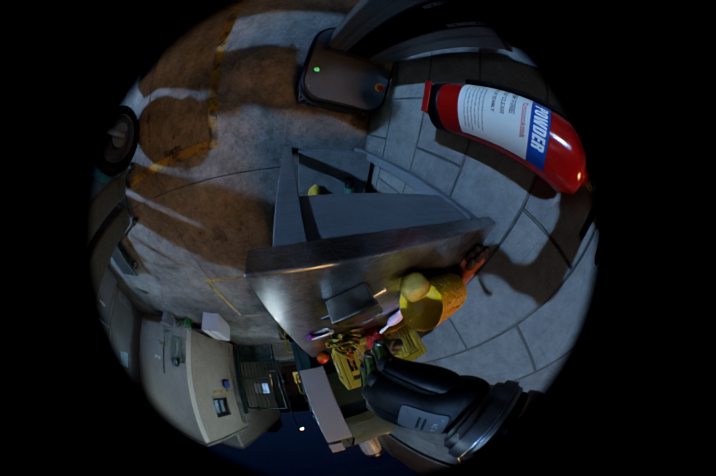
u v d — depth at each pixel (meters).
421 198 0.325
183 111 0.292
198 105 0.331
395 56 0.256
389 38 0.157
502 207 0.236
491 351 0.210
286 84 0.481
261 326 2.194
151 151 0.281
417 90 0.369
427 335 0.520
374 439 0.353
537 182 0.118
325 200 0.252
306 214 0.214
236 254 1.070
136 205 0.354
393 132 0.592
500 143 0.134
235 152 0.628
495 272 0.265
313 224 0.197
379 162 0.629
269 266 0.105
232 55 0.213
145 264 0.620
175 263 0.838
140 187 0.329
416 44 0.146
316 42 0.238
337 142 0.803
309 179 0.723
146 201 0.420
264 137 0.644
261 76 0.396
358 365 0.351
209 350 1.716
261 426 1.442
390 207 0.262
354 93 0.452
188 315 1.400
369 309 0.136
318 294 0.142
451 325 0.403
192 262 0.926
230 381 1.735
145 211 0.443
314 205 0.236
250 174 0.748
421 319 0.180
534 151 0.066
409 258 0.156
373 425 0.448
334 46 0.254
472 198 0.326
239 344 2.861
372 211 0.241
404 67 0.353
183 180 0.550
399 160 0.606
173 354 0.811
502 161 0.203
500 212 0.244
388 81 0.428
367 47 0.238
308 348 0.369
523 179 0.157
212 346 1.894
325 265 0.115
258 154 0.693
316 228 0.192
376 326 0.390
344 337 0.325
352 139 0.815
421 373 0.064
